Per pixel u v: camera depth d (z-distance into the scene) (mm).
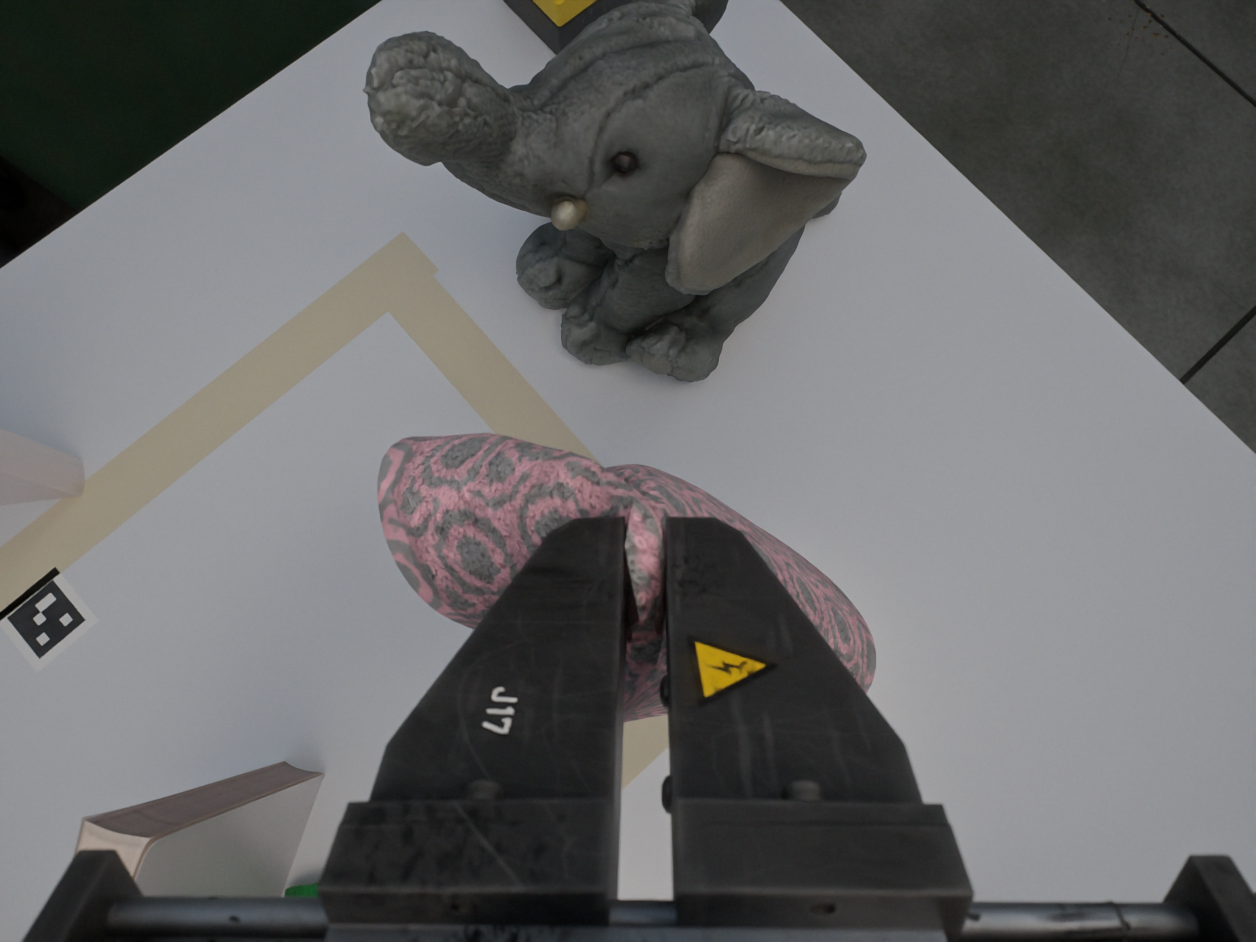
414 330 551
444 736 126
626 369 549
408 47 289
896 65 1524
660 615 170
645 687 207
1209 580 528
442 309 554
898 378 551
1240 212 1477
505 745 124
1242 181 1489
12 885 478
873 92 595
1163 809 499
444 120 301
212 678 503
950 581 524
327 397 541
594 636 142
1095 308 564
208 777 492
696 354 496
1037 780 501
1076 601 523
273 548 520
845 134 378
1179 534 533
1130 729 508
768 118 363
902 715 507
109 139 865
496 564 206
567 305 539
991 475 539
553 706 130
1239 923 99
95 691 501
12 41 714
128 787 490
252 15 868
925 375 552
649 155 362
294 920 108
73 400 537
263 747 496
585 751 122
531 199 368
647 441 539
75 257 557
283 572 517
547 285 526
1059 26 1548
